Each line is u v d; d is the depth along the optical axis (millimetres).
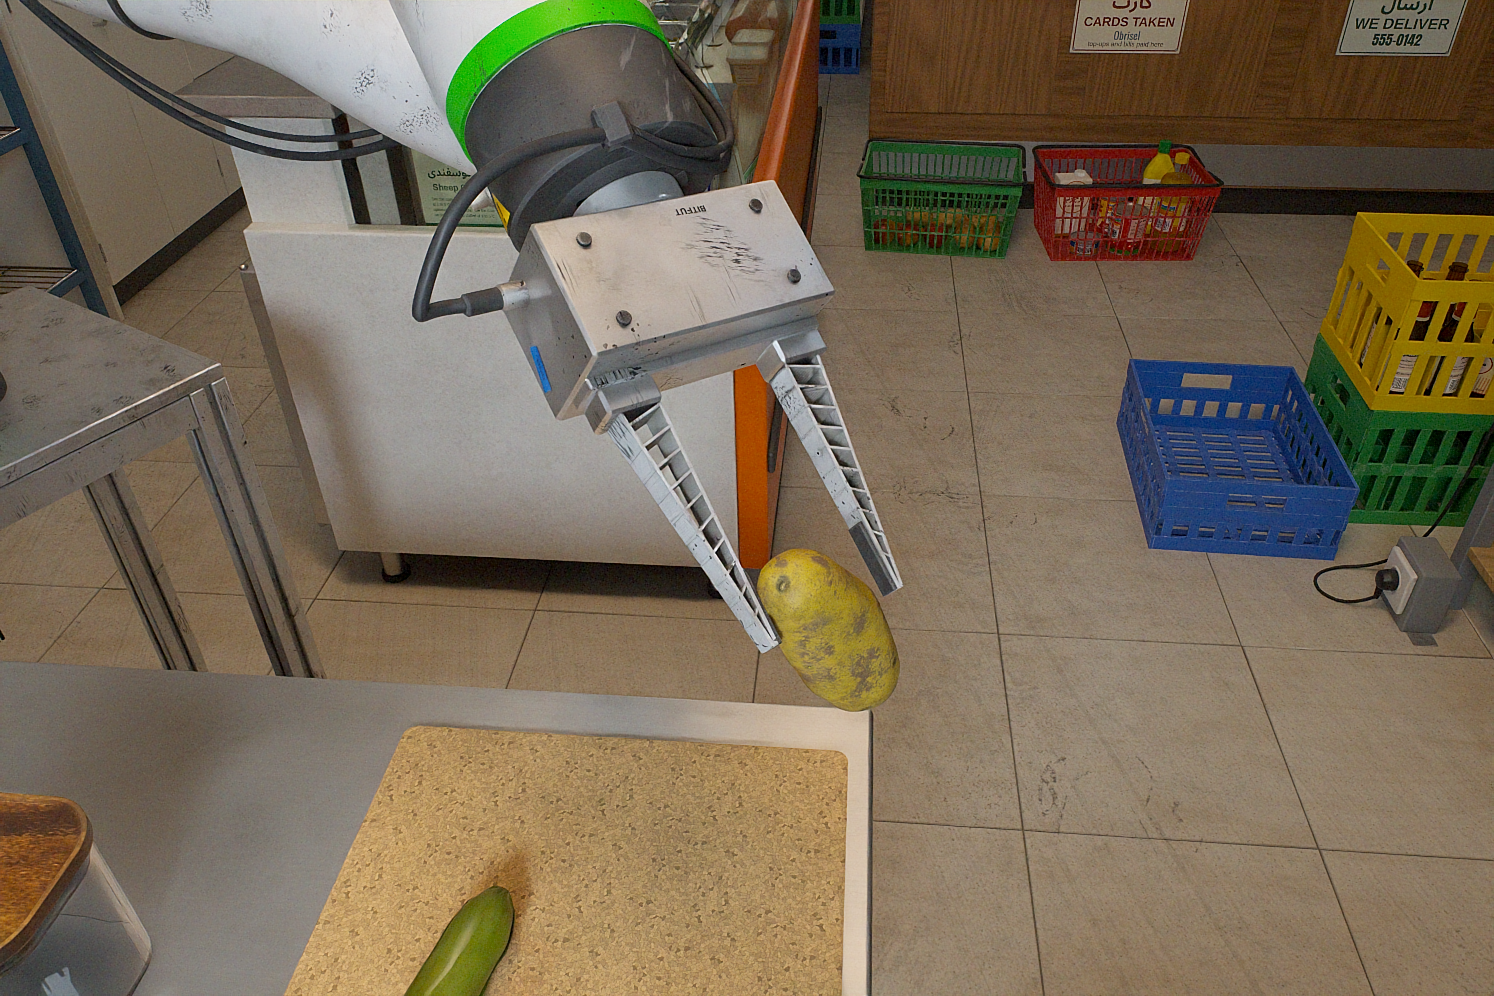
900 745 1689
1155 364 2320
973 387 2552
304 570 2047
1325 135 3186
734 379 1663
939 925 1442
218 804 700
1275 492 1962
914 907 1464
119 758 731
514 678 1815
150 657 1866
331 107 1470
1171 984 1373
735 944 612
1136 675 1802
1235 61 3086
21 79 2520
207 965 611
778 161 1793
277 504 2216
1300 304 2872
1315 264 3069
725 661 1840
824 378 484
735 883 643
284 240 1590
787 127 1937
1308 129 3181
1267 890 1478
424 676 1821
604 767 714
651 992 590
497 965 604
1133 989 1368
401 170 1590
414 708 764
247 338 2795
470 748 728
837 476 470
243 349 2747
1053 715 1734
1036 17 3065
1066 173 3179
